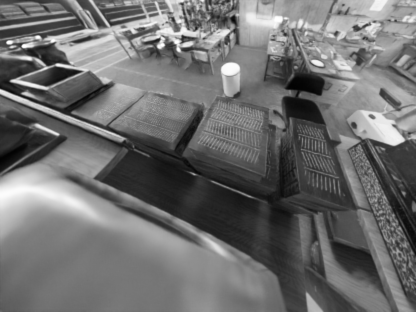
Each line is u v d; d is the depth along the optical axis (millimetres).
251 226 302
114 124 273
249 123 223
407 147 220
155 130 265
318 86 1175
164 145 241
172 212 316
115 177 369
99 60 2754
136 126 271
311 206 203
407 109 1886
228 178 255
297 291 239
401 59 2638
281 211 324
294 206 234
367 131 1358
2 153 145
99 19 4649
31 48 596
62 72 383
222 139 198
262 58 3088
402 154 226
